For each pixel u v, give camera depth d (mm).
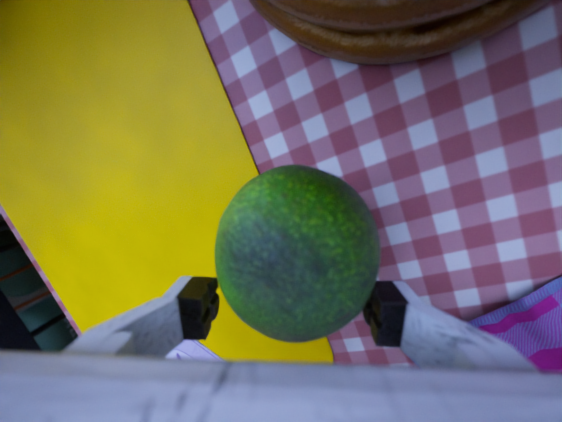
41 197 192
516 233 111
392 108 110
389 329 78
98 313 216
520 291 118
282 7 87
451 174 112
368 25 81
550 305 108
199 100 132
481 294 124
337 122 119
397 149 115
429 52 92
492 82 98
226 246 67
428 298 132
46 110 164
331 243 56
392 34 88
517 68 95
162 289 184
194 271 170
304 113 121
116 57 139
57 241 202
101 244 188
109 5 131
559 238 108
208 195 149
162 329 75
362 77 110
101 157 163
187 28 123
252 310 66
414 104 108
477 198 112
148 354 71
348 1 74
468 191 112
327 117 119
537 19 90
